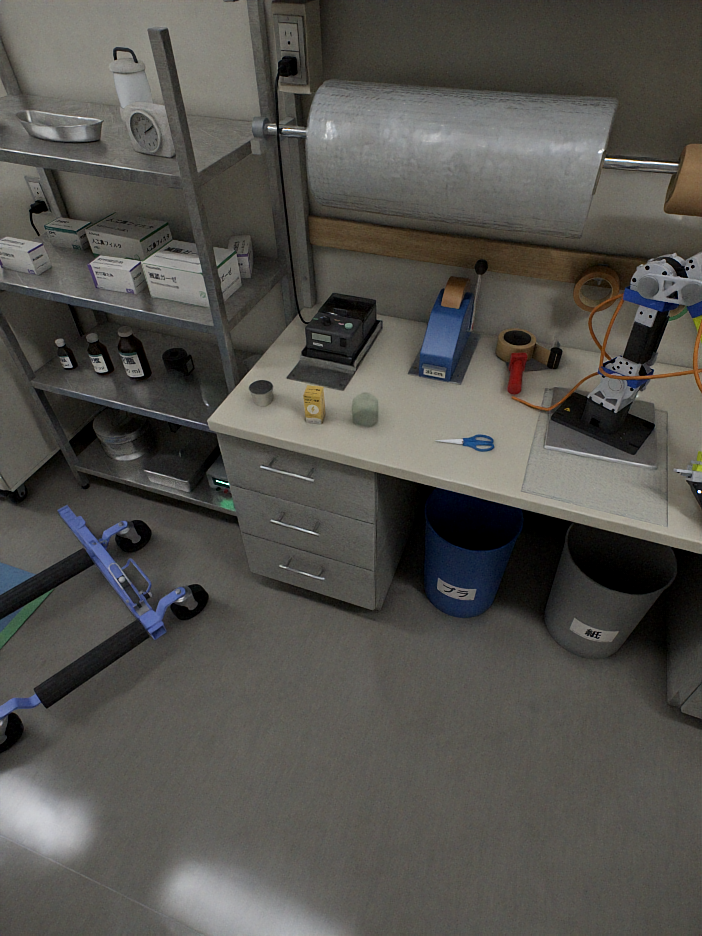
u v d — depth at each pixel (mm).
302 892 1436
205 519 2280
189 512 2307
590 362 1625
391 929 1386
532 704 1750
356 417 1469
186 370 1996
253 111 1556
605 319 1597
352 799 1575
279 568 1884
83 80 1670
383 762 1639
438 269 1667
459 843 1503
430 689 1784
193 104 1602
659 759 1642
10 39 1669
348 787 1595
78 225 1853
